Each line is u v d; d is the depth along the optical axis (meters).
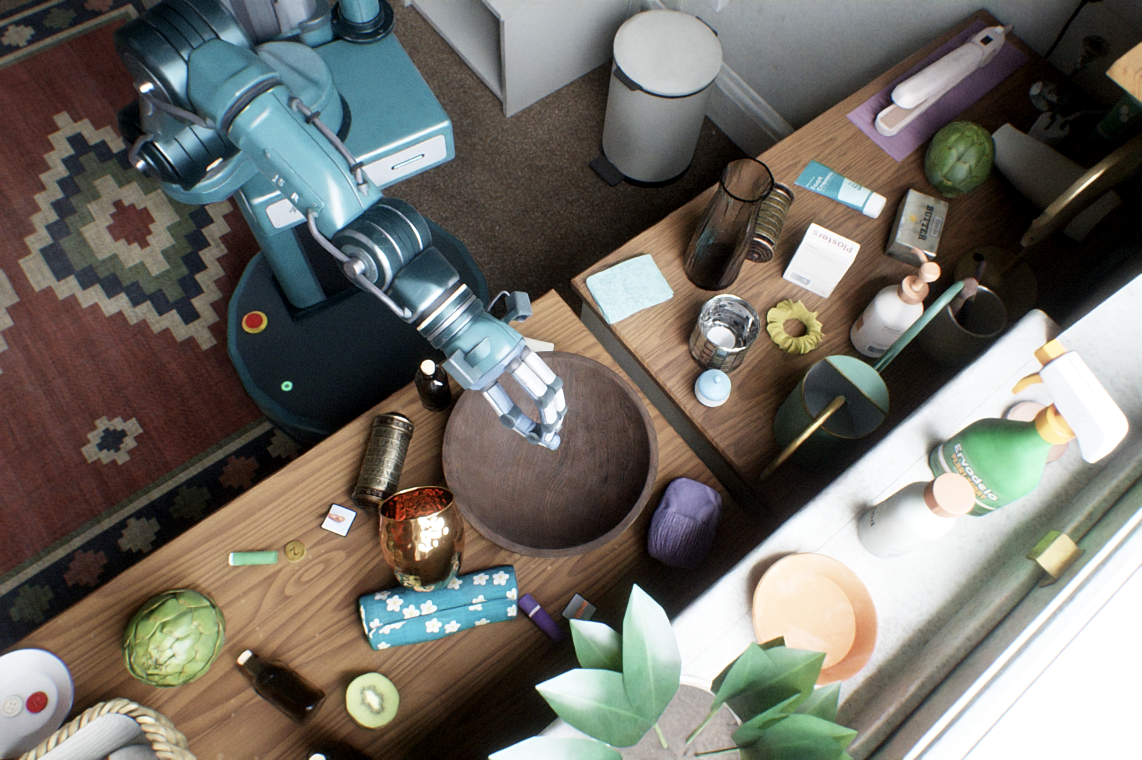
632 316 1.130
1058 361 0.659
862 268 1.190
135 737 0.866
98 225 1.961
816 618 0.781
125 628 0.913
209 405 1.807
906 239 1.168
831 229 1.213
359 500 0.950
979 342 1.063
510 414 0.777
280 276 1.520
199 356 1.850
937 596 0.804
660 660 0.564
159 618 0.826
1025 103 1.343
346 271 0.704
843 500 0.836
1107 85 1.363
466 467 0.969
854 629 0.779
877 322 1.064
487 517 0.942
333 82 1.018
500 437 1.012
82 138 2.055
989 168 1.189
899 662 0.776
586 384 1.020
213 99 0.666
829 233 1.088
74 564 1.654
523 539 0.933
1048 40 1.400
